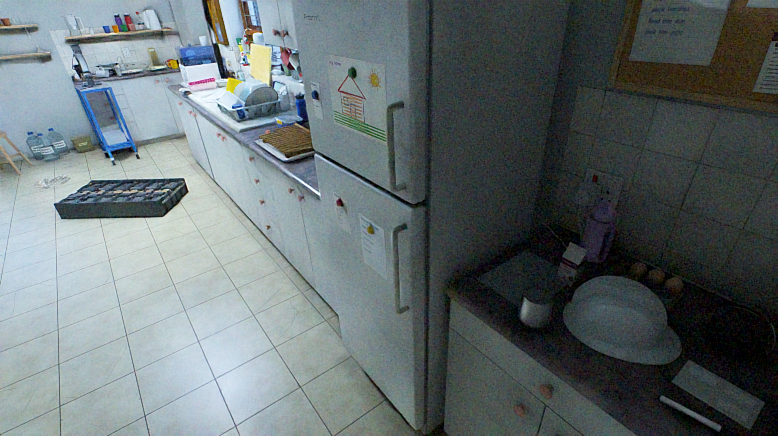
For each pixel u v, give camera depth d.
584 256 1.179
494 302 1.168
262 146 2.362
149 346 2.248
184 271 2.848
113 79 4.776
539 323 1.034
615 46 1.155
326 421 1.818
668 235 1.220
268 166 2.383
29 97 4.820
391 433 1.758
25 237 3.343
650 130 1.158
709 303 1.132
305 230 2.242
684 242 1.190
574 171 1.399
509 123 1.188
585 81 1.260
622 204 1.302
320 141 1.401
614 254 1.349
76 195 3.675
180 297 2.604
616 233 1.355
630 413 0.856
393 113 0.997
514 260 1.341
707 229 1.129
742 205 1.044
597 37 1.186
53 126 5.065
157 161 4.774
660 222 1.226
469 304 1.173
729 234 1.090
